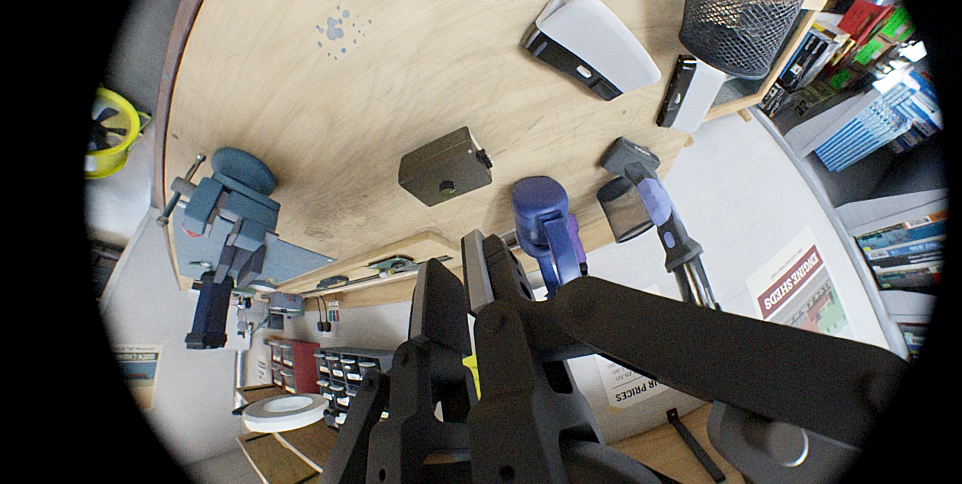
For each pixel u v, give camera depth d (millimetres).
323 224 244
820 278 216
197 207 54
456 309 72
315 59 85
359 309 627
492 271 62
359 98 127
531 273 548
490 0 99
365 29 87
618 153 260
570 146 256
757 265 340
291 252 277
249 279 207
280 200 169
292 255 289
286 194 167
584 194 385
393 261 364
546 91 178
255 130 93
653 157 273
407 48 111
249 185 107
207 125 59
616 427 293
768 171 418
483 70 146
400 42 105
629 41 105
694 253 192
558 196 243
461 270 582
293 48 70
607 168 283
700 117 197
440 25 105
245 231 95
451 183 194
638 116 232
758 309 290
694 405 252
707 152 531
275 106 91
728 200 449
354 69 106
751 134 489
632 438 257
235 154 89
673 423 235
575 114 211
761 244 355
